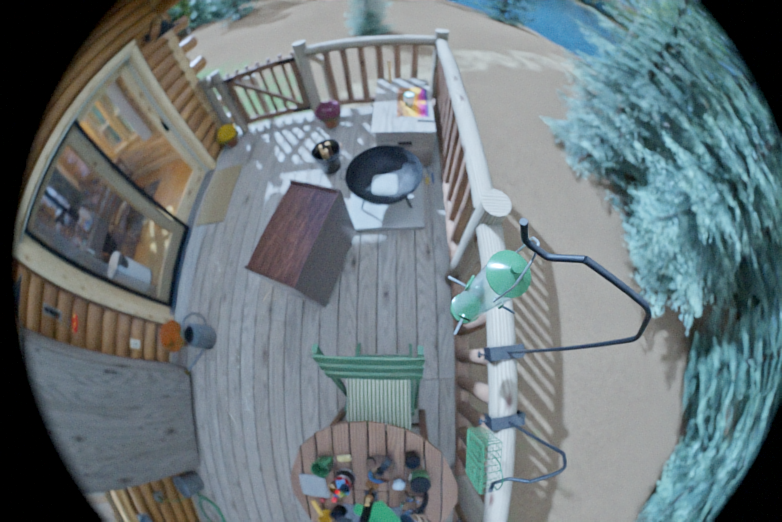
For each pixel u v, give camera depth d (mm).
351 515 766
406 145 1975
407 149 2022
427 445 908
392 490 829
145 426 804
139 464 548
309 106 2367
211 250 1982
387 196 1707
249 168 2294
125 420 627
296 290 1198
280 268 1218
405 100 1855
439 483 842
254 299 1839
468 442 539
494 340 859
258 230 2040
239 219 2083
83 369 391
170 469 842
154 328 1461
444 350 1735
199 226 2076
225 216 2099
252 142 2437
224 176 2267
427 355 1724
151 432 840
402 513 667
